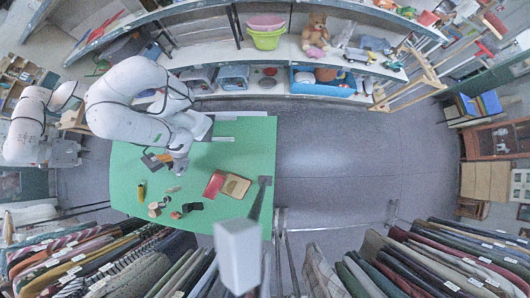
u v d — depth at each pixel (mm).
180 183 589
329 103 1382
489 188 637
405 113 1371
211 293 215
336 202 1237
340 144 1326
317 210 1230
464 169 1101
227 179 549
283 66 1249
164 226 769
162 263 376
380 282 230
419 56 626
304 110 1388
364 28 597
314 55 682
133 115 180
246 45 756
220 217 561
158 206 511
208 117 561
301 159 1312
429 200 1177
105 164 1348
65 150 175
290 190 1269
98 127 128
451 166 1232
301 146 1331
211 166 599
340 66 724
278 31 553
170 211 566
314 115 1378
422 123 1346
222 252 76
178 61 753
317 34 622
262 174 589
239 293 61
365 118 1366
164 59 767
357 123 1358
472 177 942
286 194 1264
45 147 116
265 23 586
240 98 1365
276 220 1102
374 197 1229
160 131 251
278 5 508
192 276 290
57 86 715
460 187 1136
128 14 354
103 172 1330
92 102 120
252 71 1275
